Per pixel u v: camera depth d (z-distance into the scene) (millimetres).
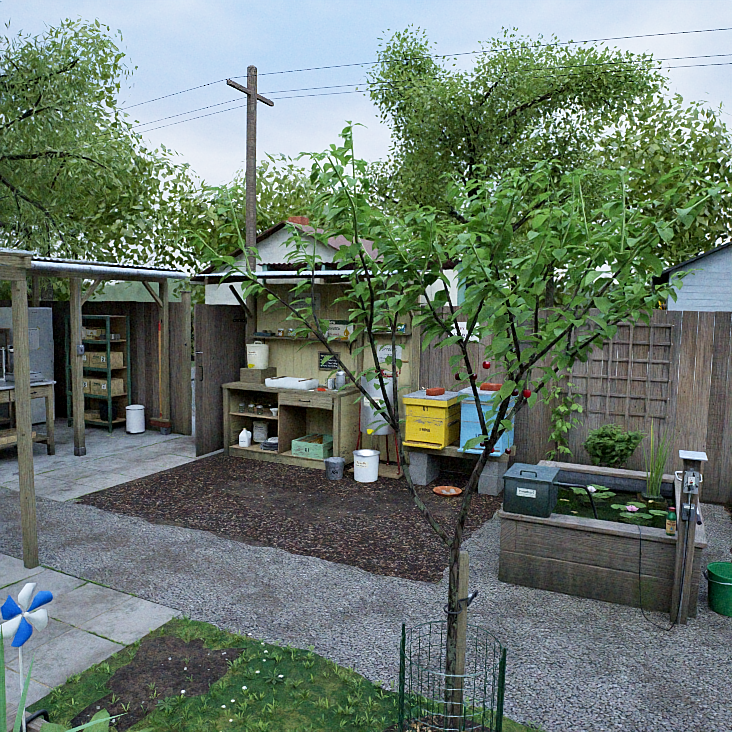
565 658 3161
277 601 3752
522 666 3089
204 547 4567
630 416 5980
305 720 2655
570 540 3852
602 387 6073
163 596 3767
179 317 8353
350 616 3586
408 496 5911
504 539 4038
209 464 6951
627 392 5949
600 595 3796
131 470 6619
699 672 3020
